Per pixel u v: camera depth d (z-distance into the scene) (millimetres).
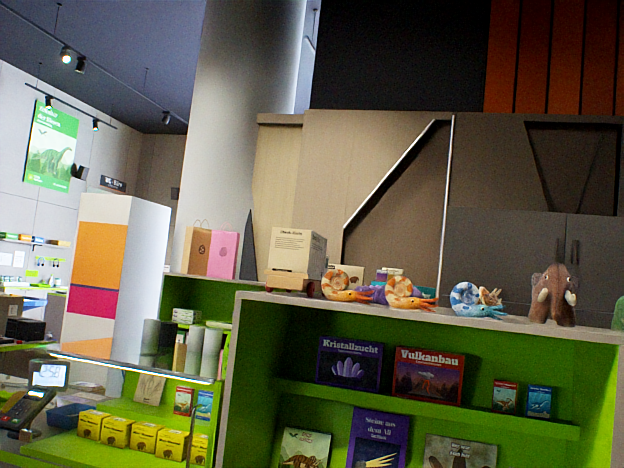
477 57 4086
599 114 3772
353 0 4421
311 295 1409
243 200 4228
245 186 4239
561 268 1261
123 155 11646
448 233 3029
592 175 3512
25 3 6351
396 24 4295
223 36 4338
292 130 4216
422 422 1554
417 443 1538
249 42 4305
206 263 3621
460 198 3636
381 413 1556
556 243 2836
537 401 1384
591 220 2829
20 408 1584
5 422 1538
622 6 3805
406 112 3805
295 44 4591
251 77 4292
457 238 3012
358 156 3867
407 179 3821
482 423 1375
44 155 9398
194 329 1725
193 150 4353
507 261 2925
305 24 6179
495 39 4020
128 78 8654
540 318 1292
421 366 1454
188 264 3525
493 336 1528
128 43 7250
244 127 4256
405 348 1473
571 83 3834
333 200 3883
